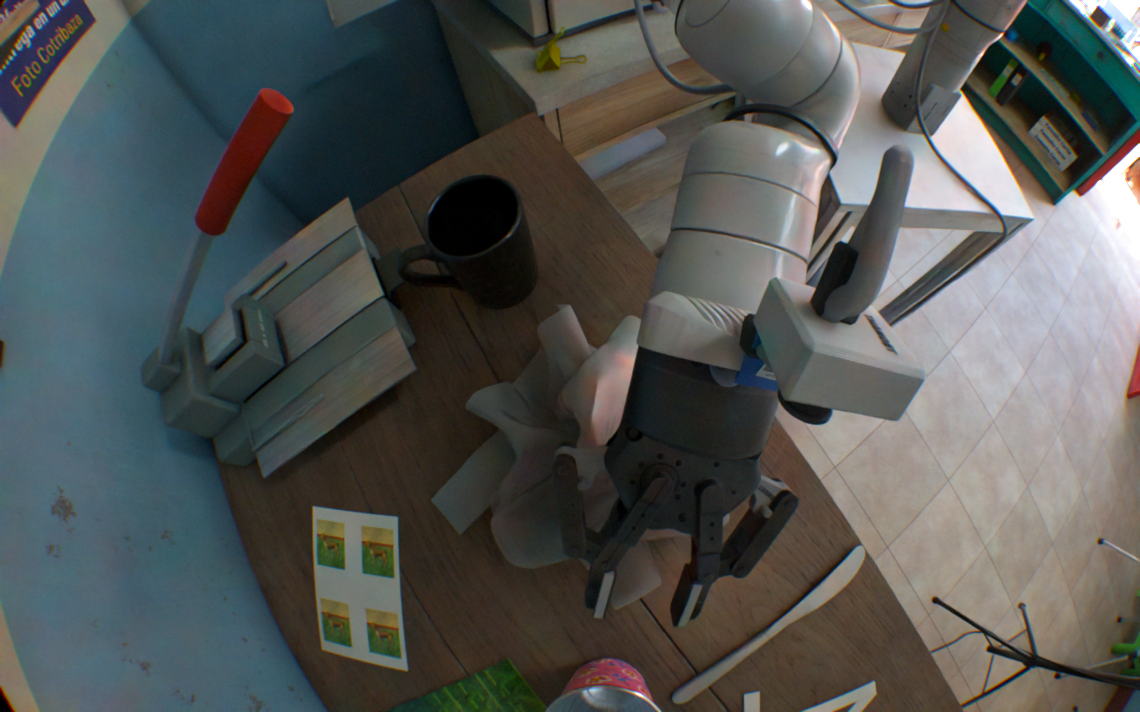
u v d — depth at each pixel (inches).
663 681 11.75
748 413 7.36
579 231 16.76
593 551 8.81
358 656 11.45
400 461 13.92
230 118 24.17
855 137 19.61
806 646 12.02
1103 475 41.40
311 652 11.28
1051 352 48.08
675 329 5.57
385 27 28.20
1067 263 53.74
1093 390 46.06
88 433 6.47
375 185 42.96
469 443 14.20
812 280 39.48
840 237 21.02
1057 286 51.97
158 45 13.38
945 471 43.09
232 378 10.95
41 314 4.91
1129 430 43.50
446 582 12.67
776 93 7.61
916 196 18.53
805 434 44.72
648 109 26.51
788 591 12.70
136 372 10.21
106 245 9.47
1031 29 48.36
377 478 13.69
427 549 13.00
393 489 13.60
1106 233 57.64
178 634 6.56
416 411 14.50
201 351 10.91
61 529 3.71
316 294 13.73
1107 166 49.11
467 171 17.78
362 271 14.00
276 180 33.02
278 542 12.62
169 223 15.32
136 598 5.66
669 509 8.59
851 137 19.58
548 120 22.66
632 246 16.57
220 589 9.83
